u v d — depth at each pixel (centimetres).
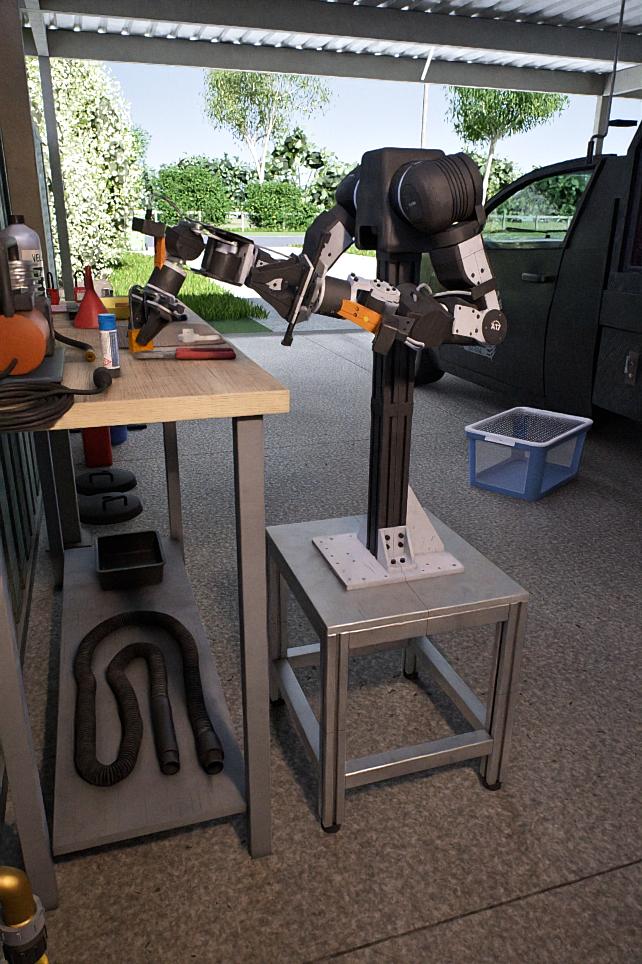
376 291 100.9
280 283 133.9
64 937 117.5
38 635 203.1
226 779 135.3
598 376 316.8
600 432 405.3
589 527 278.5
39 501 278.1
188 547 258.6
